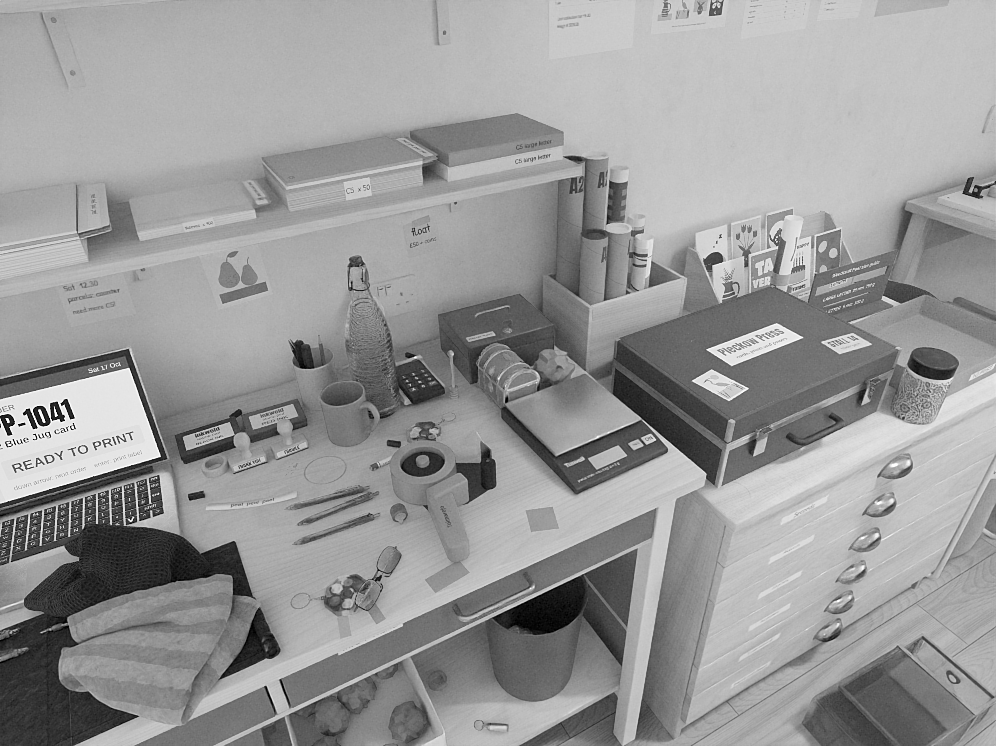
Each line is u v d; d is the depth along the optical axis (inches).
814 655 73.18
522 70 53.20
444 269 58.88
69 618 35.05
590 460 45.59
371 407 47.56
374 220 53.54
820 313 58.14
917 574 74.65
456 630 43.27
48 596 36.14
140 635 34.43
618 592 64.02
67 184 41.95
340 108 48.11
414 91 50.00
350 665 39.73
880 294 71.67
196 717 35.75
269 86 45.25
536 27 52.00
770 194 73.95
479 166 46.43
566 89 55.85
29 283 35.22
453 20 48.80
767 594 57.22
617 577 63.62
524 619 66.68
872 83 72.90
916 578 75.21
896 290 85.46
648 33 56.89
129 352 44.60
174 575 38.89
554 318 62.82
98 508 43.83
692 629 57.14
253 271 50.94
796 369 51.33
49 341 46.61
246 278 50.95
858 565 63.43
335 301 55.43
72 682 33.67
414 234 55.80
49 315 45.80
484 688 62.80
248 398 54.34
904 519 64.01
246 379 55.11
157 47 41.26
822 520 55.00
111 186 43.77
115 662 32.95
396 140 48.75
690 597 55.94
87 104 41.02
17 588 38.78
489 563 39.93
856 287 69.09
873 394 54.80
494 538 41.51
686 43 59.17
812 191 77.04
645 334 56.13
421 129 49.85
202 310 50.59
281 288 52.67
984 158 90.43
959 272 102.63
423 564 40.01
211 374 53.45
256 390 56.04
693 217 70.11
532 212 60.29
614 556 47.95
